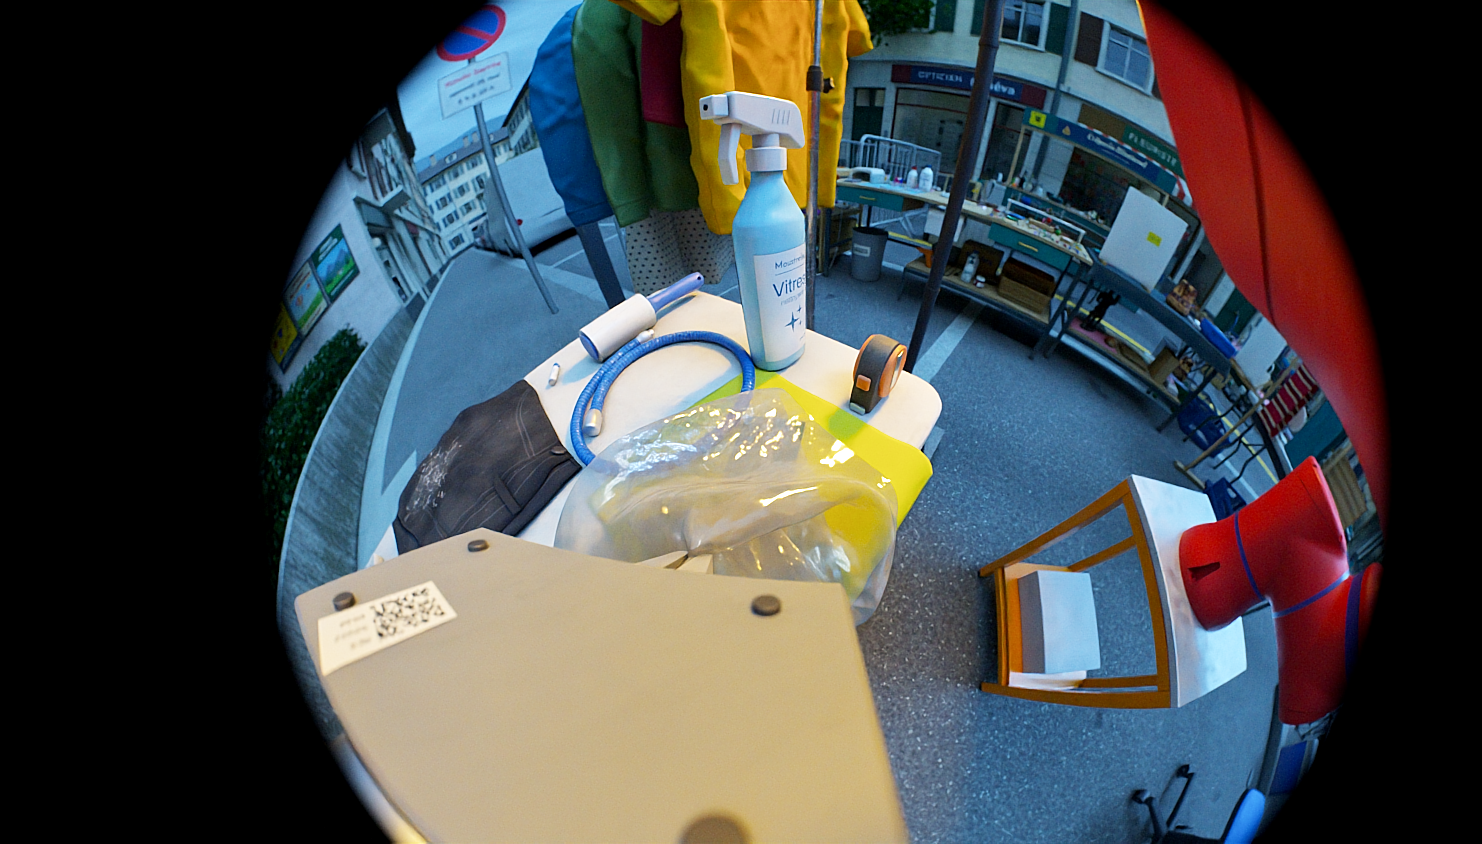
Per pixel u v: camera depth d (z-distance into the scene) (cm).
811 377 32.4
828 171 55.1
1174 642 22.7
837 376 32.7
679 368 32.8
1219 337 79.6
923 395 31.7
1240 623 20.6
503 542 5.7
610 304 122.6
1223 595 19.9
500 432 23.8
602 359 32.7
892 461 25.8
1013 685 60.3
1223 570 20.8
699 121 28.1
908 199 147.8
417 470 18.3
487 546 5.1
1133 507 37.6
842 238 223.5
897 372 28.4
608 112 25.3
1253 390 76.0
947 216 45.7
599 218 52.9
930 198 135.6
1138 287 102.8
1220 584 20.8
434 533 15.5
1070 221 193.7
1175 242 74.5
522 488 20.5
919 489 27.0
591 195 46.8
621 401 29.6
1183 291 89.1
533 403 27.9
